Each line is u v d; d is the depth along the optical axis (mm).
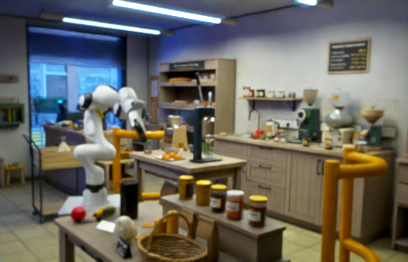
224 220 1700
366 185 3744
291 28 4984
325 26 4615
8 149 6156
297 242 3915
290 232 4196
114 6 5193
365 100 4290
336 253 3663
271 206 4597
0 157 5849
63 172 5709
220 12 5420
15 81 6086
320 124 4676
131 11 5484
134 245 1771
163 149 3739
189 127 6089
